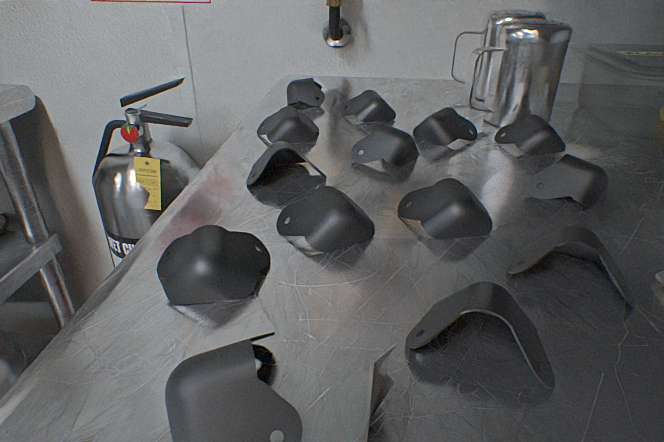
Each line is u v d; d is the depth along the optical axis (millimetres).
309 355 209
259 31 743
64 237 986
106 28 764
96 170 775
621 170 397
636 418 181
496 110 495
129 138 718
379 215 324
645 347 215
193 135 840
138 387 192
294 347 213
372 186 365
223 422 162
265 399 166
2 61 809
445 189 304
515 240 296
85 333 220
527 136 428
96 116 843
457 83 675
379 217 321
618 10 680
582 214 327
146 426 176
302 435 174
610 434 175
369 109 504
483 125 503
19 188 842
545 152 428
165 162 731
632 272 267
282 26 736
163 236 297
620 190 362
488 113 508
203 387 165
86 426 176
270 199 344
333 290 250
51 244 917
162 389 192
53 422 178
